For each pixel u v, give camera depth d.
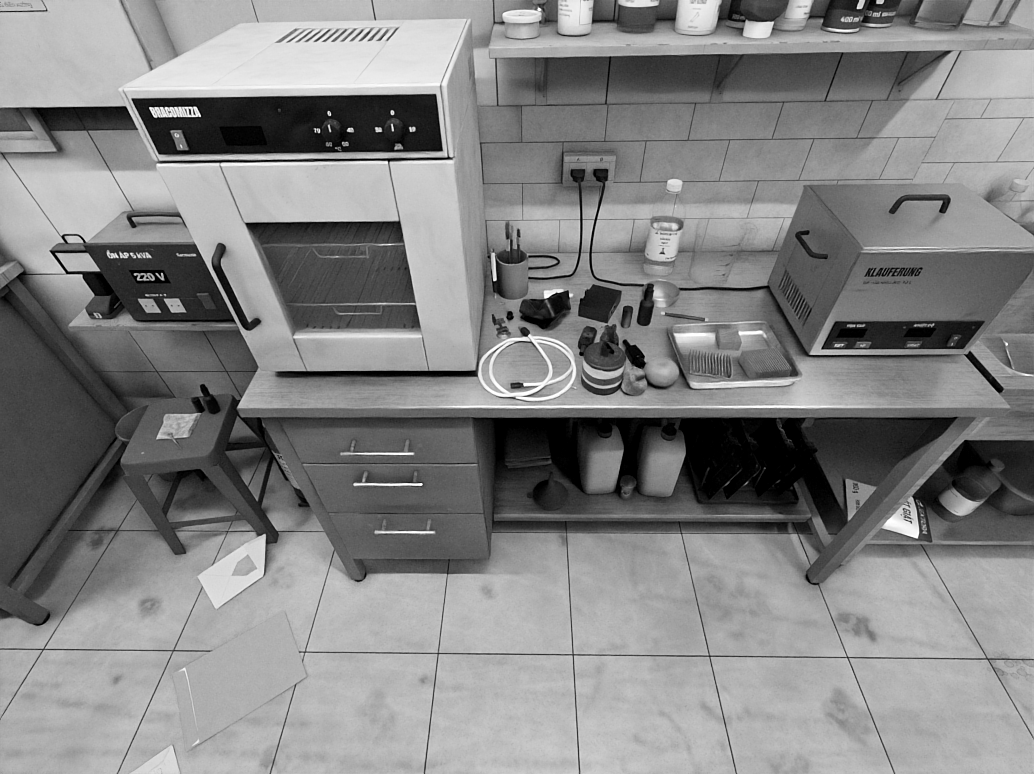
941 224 0.994
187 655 1.535
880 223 1.001
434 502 1.324
